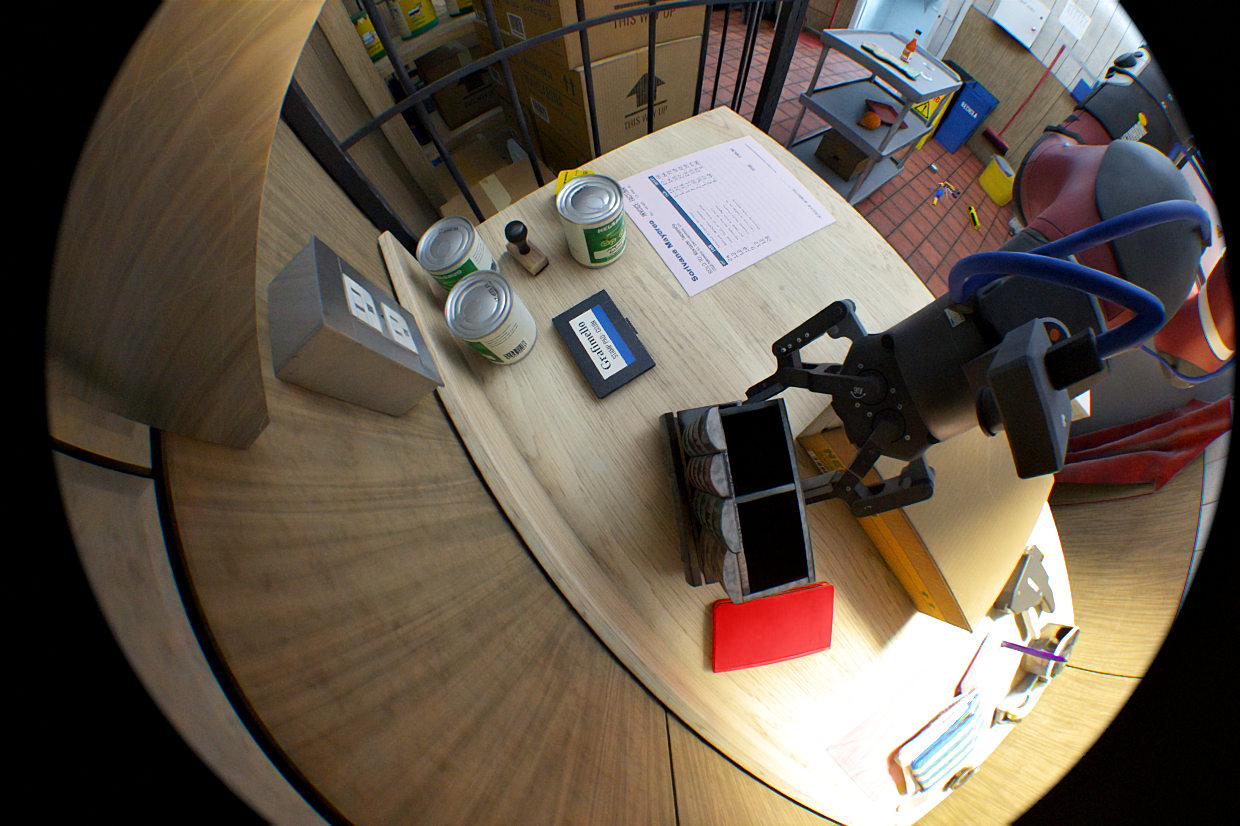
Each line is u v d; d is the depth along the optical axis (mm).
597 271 433
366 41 609
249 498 65
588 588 255
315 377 129
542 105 749
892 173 1470
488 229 458
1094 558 273
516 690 119
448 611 129
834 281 430
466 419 287
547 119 787
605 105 630
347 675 55
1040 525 299
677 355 399
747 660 279
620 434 372
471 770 57
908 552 259
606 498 351
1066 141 90
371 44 631
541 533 260
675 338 405
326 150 251
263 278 122
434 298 415
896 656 271
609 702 169
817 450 334
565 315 398
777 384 227
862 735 228
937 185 1687
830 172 1439
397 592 109
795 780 169
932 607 252
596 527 342
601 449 367
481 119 1155
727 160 495
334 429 138
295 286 122
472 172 1046
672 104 735
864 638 286
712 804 109
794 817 118
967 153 1876
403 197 719
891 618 291
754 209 463
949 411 129
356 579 93
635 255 440
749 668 286
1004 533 222
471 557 185
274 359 110
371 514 128
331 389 144
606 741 127
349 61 578
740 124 530
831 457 315
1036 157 112
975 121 1441
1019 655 217
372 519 127
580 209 356
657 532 340
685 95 730
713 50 2098
